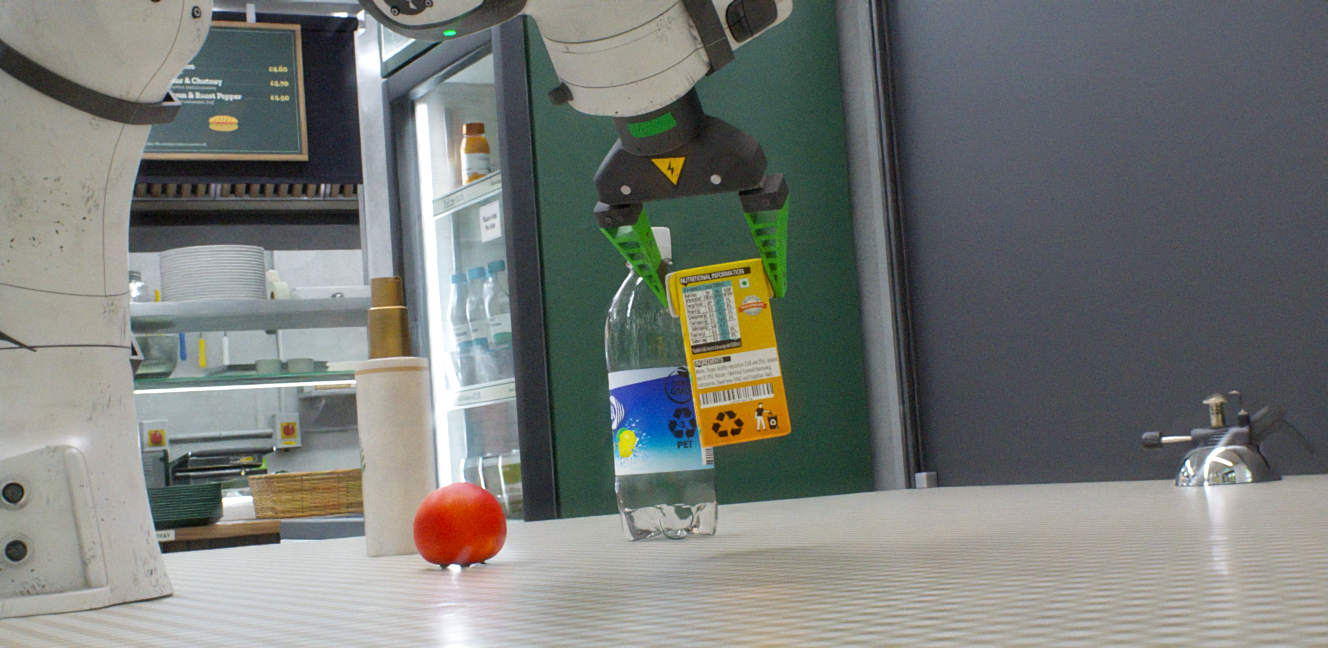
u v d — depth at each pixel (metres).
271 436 7.549
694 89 1.029
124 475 1.025
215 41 5.302
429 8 0.973
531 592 0.857
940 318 2.159
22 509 0.979
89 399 1.014
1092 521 1.133
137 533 1.025
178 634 0.757
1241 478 1.581
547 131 3.097
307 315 5.054
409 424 1.377
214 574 1.273
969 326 2.112
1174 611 0.563
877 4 2.223
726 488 3.184
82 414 1.009
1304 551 0.766
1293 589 0.605
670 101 1.004
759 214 1.066
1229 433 1.612
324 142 5.504
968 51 2.099
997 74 2.055
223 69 5.305
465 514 1.111
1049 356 1.993
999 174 2.057
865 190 3.368
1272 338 1.718
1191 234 1.804
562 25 0.973
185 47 1.016
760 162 1.042
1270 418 1.605
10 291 0.999
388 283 1.396
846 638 0.553
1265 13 1.714
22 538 0.972
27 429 0.991
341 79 5.547
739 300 1.083
